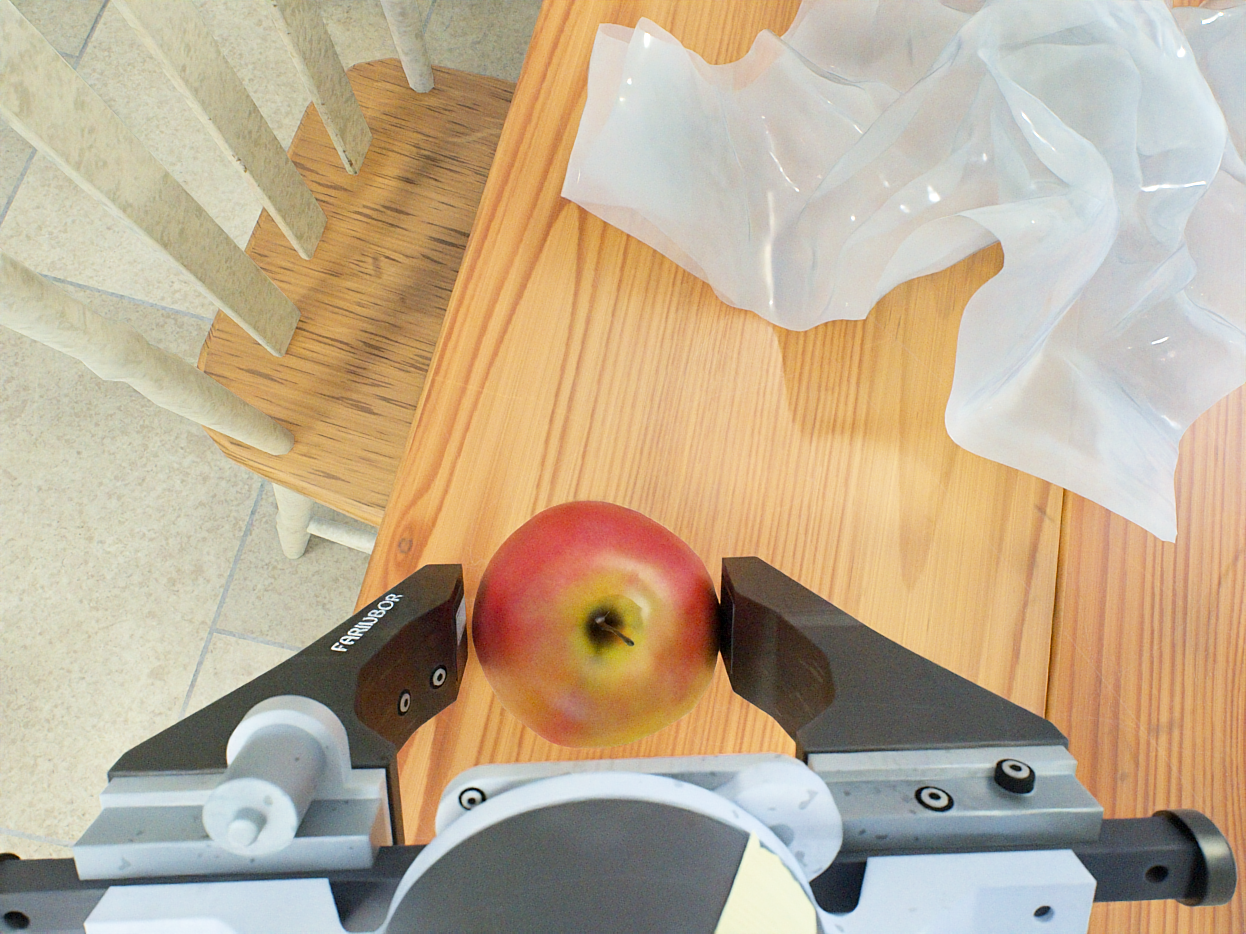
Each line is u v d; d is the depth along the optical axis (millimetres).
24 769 865
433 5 1159
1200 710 260
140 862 111
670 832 88
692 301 266
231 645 924
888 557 256
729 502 252
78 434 951
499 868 85
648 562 187
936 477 265
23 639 893
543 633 180
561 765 104
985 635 255
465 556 237
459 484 241
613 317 261
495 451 245
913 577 256
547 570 183
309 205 553
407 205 593
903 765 122
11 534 916
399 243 585
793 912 86
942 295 281
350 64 1115
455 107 617
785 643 169
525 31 1169
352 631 164
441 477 241
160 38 386
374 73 614
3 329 966
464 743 225
